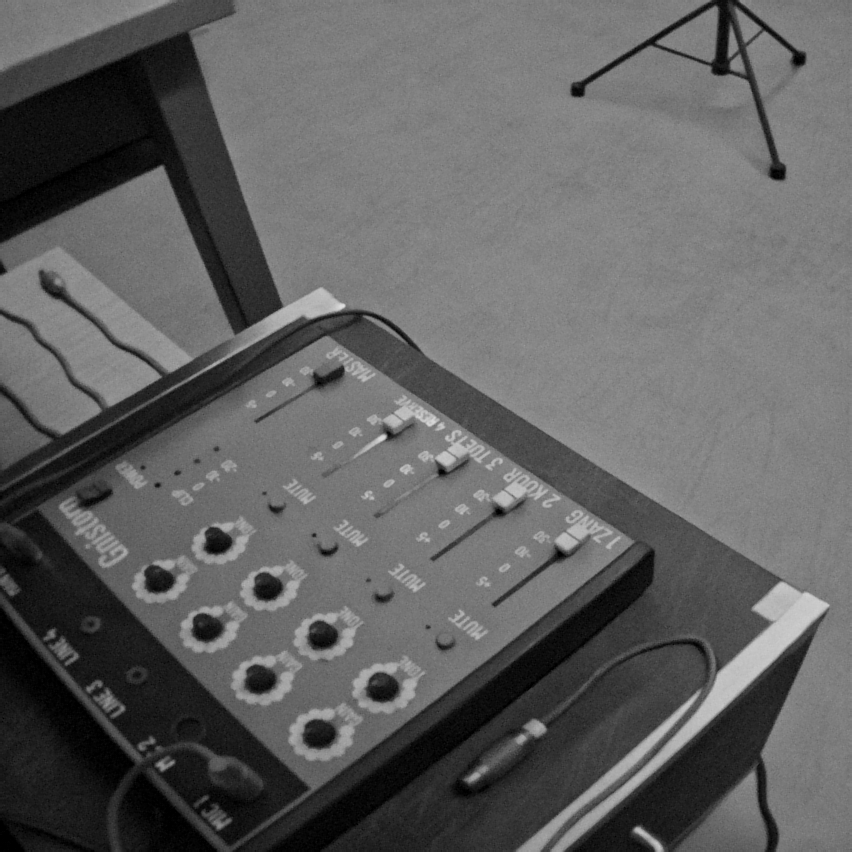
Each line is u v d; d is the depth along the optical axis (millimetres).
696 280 1757
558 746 619
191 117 829
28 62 666
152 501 699
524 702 644
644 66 2321
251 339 905
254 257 969
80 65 697
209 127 848
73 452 808
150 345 1417
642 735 624
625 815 639
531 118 2160
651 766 606
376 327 917
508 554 665
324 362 802
